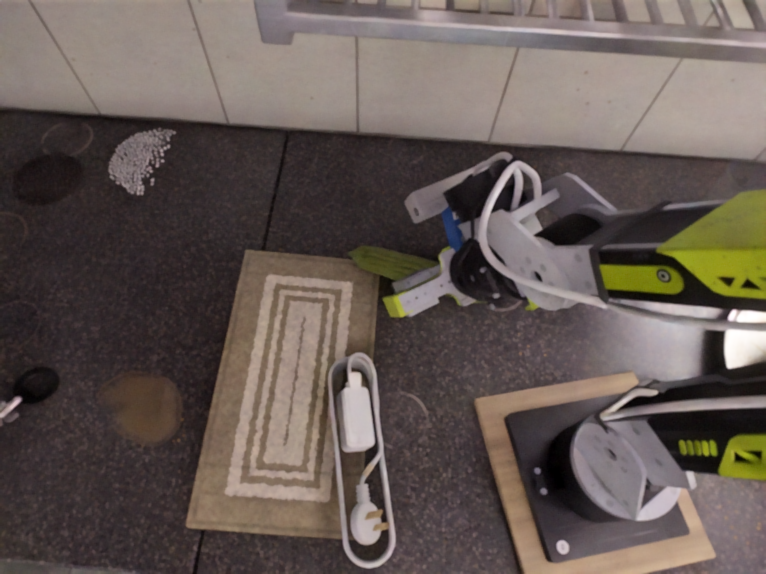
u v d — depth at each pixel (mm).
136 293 597
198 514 480
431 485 499
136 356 559
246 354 560
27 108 737
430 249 636
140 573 459
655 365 566
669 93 628
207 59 635
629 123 676
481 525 483
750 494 502
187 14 581
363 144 720
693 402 265
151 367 553
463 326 585
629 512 395
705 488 503
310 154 709
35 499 486
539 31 253
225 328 577
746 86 610
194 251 627
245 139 720
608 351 573
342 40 596
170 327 576
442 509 489
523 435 499
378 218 657
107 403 533
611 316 595
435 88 648
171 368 553
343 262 621
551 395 534
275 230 645
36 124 726
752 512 493
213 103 701
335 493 492
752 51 254
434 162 707
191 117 728
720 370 325
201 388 542
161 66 650
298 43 604
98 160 696
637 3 529
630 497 383
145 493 491
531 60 601
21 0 581
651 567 458
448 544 474
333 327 578
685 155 721
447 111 681
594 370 562
